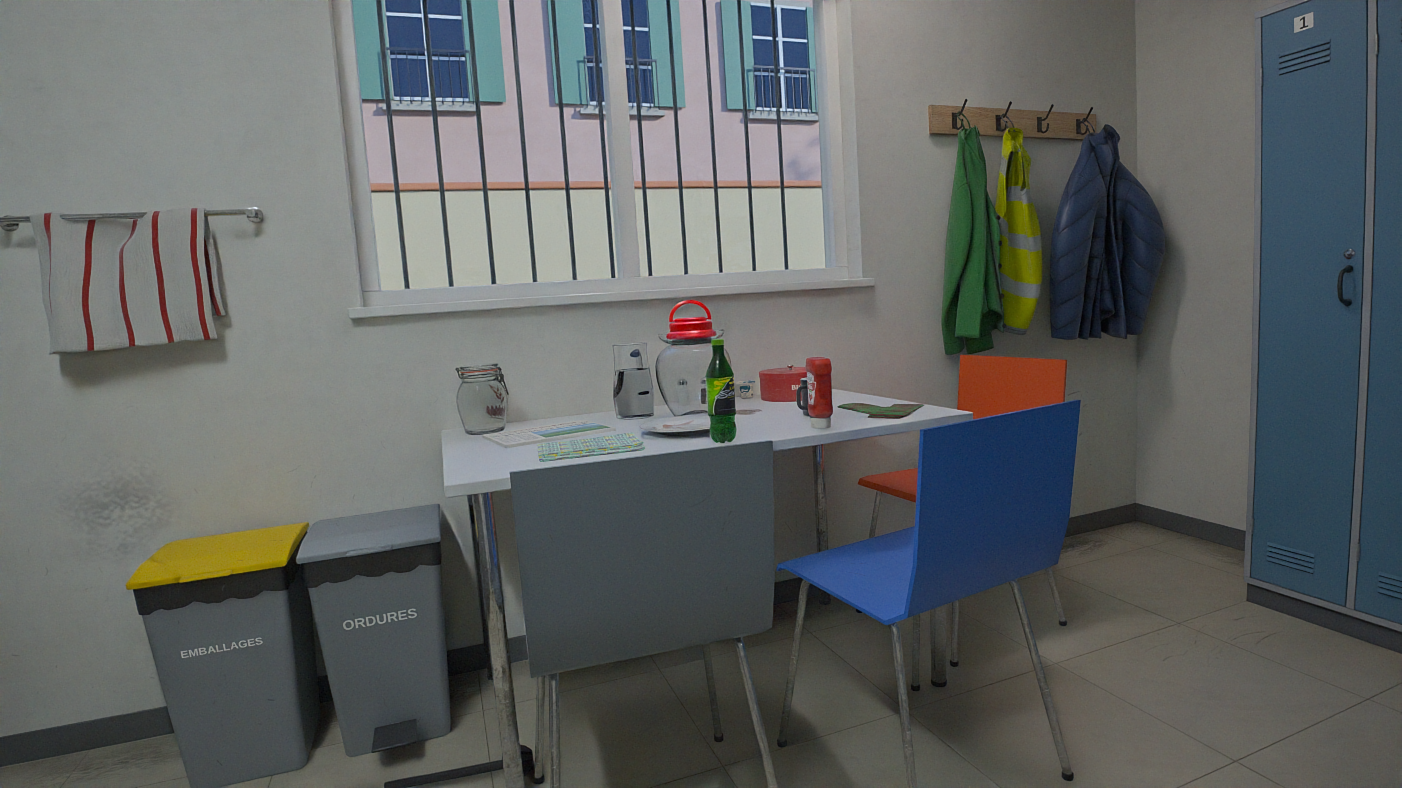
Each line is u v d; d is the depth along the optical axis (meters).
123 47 1.715
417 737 1.790
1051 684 1.870
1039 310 2.797
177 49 1.755
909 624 2.277
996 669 1.967
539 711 1.565
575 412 2.196
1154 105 2.813
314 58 1.865
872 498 2.603
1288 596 2.127
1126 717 1.699
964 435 1.238
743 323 2.363
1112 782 1.478
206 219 1.776
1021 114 2.659
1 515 1.713
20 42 1.640
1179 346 2.828
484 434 1.882
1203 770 1.488
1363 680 1.756
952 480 1.243
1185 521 2.868
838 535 2.567
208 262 1.788
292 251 1.890
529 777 1.634
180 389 1.828
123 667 1.835
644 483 1.134
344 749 1.779
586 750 1.725
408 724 1.755
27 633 1.752
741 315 2.358
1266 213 2.063
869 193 2.484
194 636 1.580
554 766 1.219
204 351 1.839
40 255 1.646
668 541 1.165
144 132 1.748
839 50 2.484
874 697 1.874
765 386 2.215
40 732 1.773
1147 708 1.728
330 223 1.916
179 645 1.572
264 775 1.673
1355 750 1.500
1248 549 2.211
